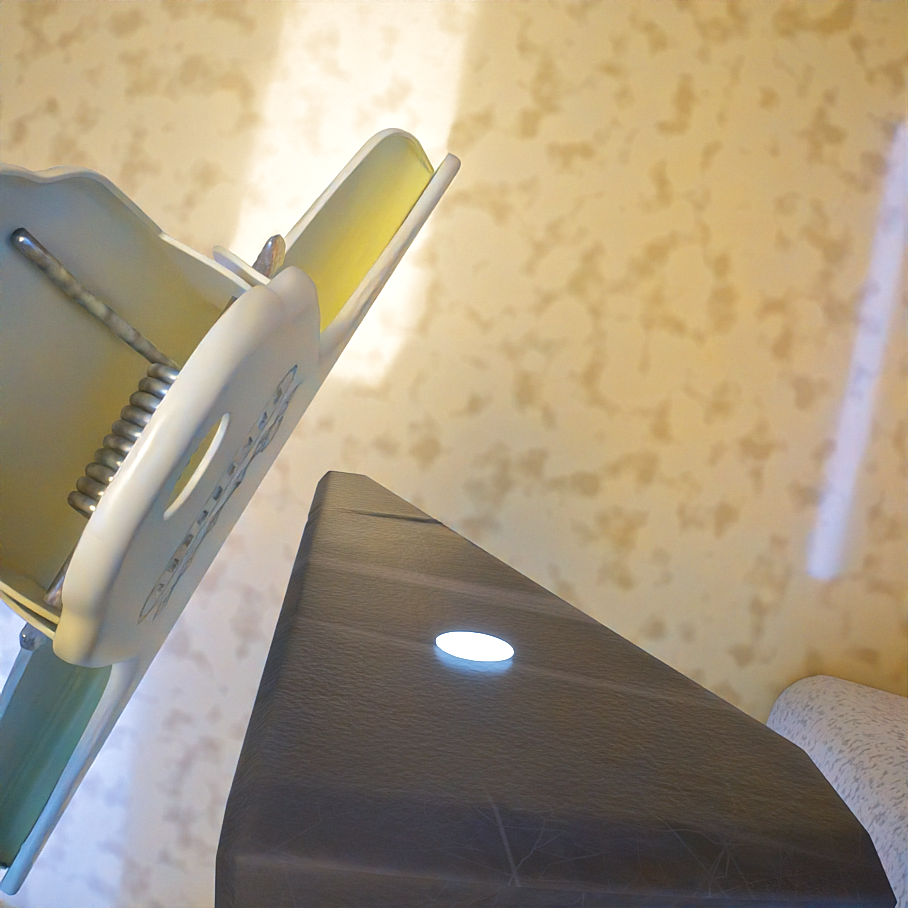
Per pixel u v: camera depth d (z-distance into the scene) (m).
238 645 0.265
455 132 0.253
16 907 0.273
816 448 0.255
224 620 0.264
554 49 0.251
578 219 0.253
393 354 0.258
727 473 0.256
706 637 0.259
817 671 0.259
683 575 0.258
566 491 0.258
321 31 0.253
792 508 0.256
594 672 0.058
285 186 0.256
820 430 0.254
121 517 0.063
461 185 0.254
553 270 0.254
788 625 0.258
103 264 0.089
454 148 0.253
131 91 0.256
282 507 0.262
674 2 0.248
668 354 0.255
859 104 0.248
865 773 0.194
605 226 0.253
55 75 0.256
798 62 0.248
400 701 0.051
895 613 0.257
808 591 0.257
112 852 0.270
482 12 0.251
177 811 0.269
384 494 0.092
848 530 0.256
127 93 0.256
